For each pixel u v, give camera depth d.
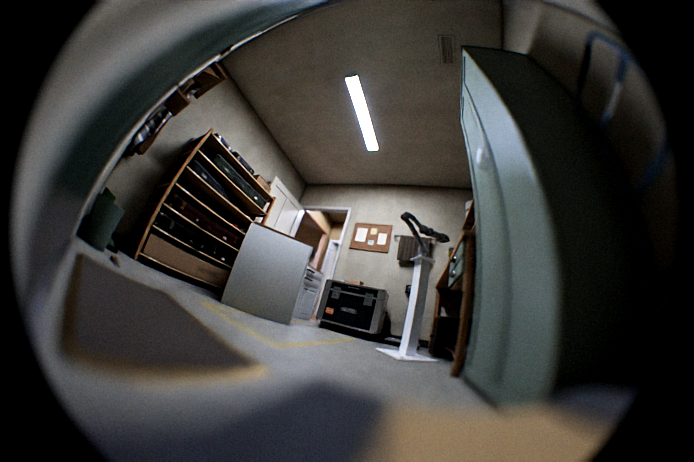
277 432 0.101
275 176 3.159
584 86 0.318
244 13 0.268
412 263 2.838
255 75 2.072
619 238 0.201
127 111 0.270
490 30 0.957
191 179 1.693
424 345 2.246
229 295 1.438
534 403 0.188
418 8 1.043
